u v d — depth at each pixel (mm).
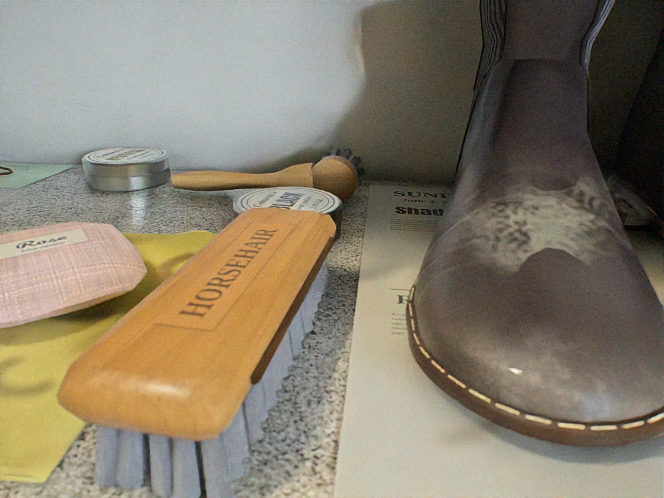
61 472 161
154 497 153
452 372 185
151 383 138
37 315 218
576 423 160
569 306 184
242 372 149
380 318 249
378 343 229
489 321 185
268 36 445
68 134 506
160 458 149
